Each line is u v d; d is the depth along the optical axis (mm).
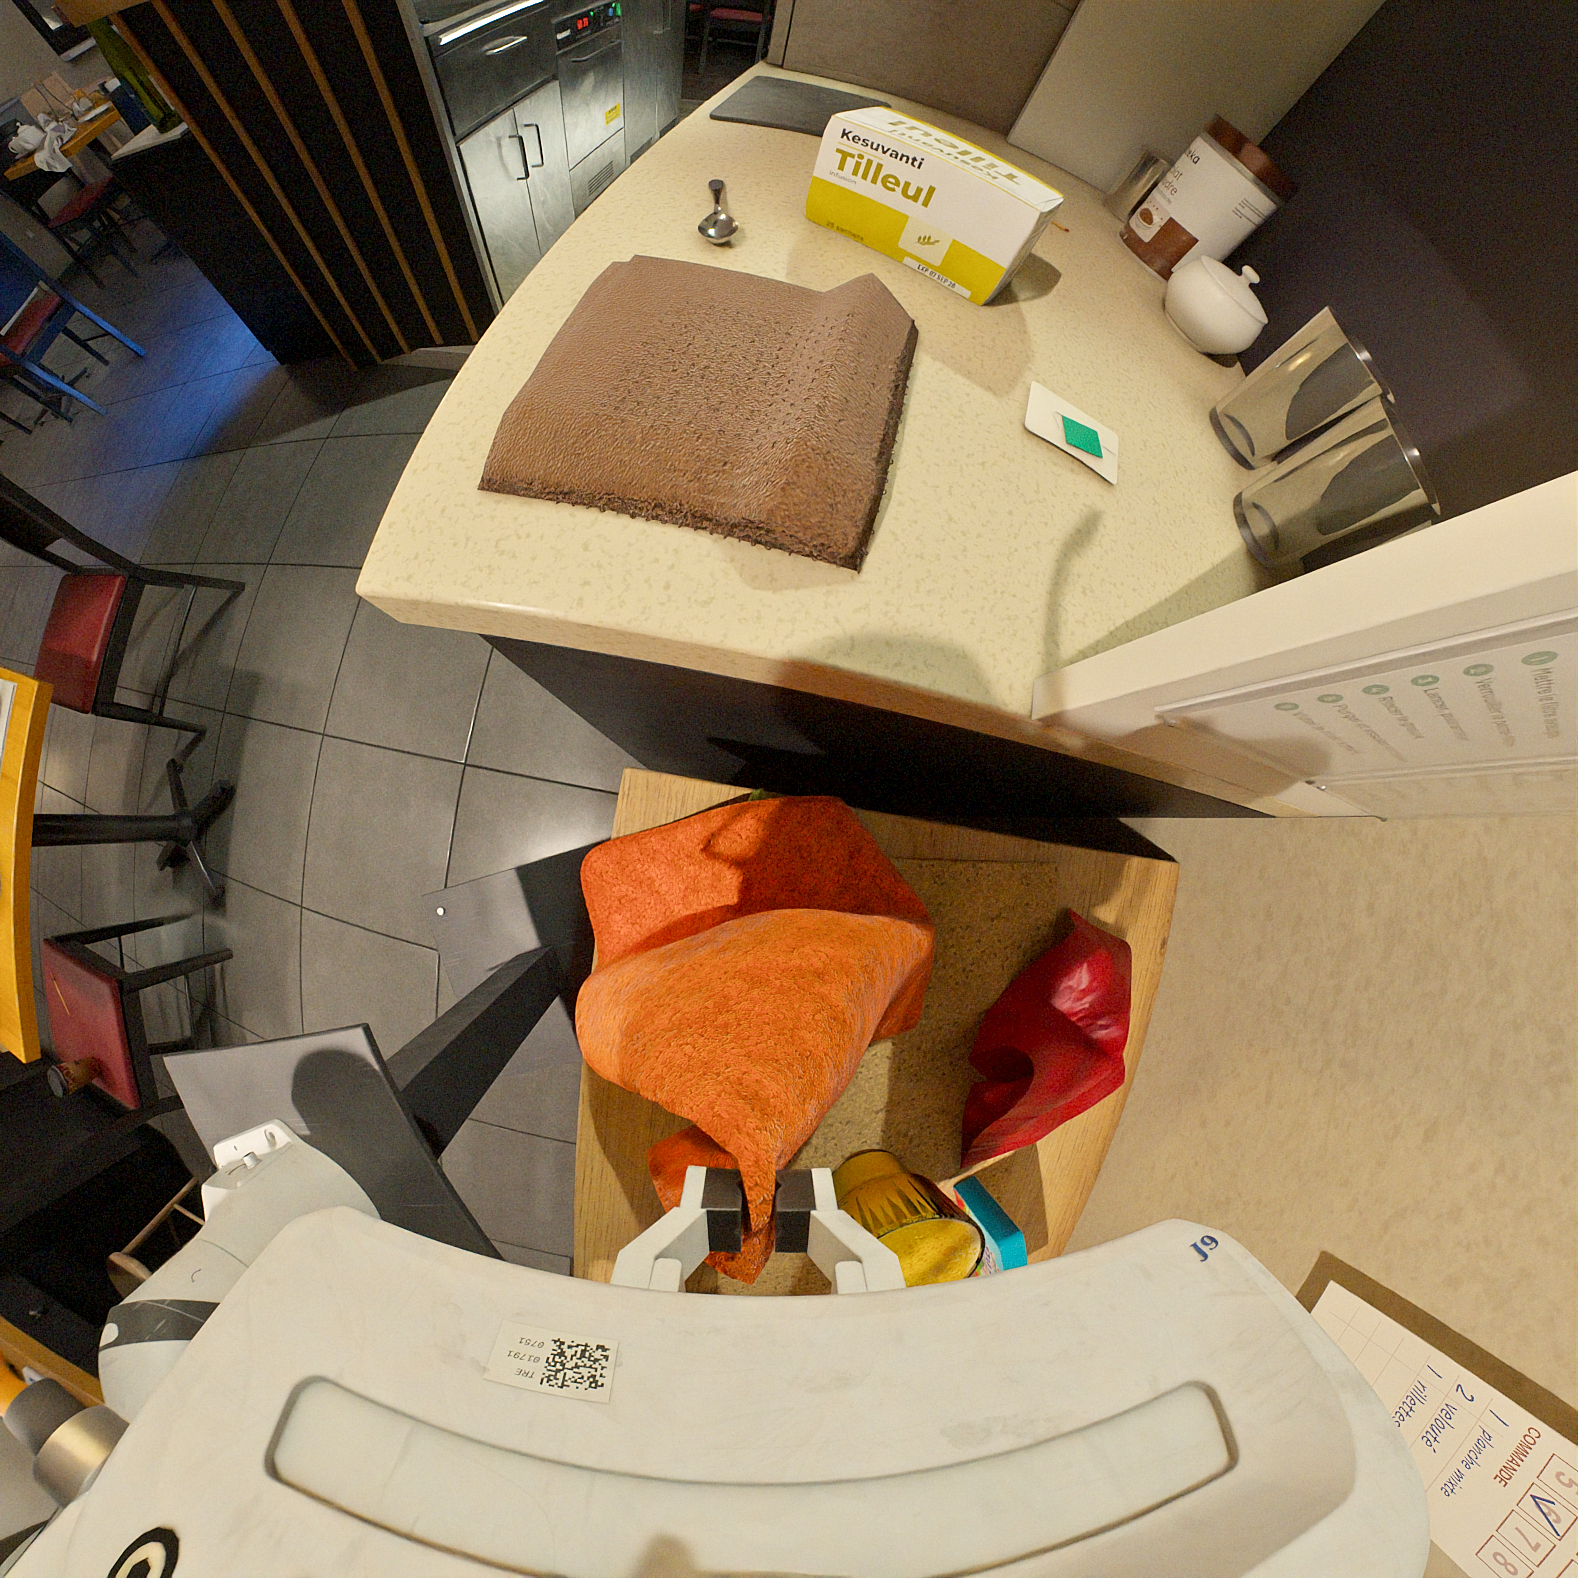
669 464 168
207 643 932
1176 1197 255
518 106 452
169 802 881
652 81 750
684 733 403
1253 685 106
